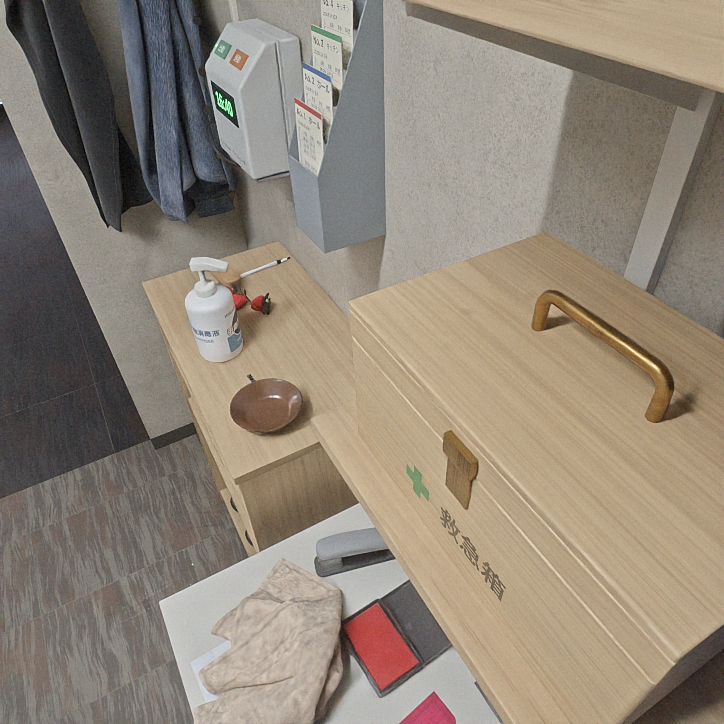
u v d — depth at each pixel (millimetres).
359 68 692
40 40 1096
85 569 1660
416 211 763
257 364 1046
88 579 1636
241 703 709
